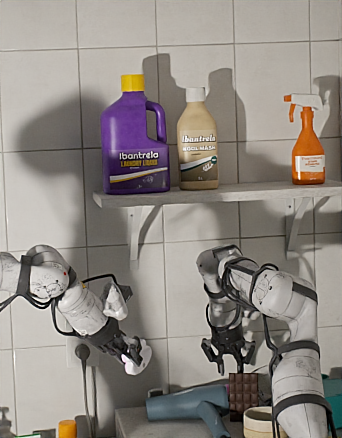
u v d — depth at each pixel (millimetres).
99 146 2234
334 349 2353
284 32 2270
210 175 2128
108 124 2080
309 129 2156
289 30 2271
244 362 2130
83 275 2254
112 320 1700
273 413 1567
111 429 2295
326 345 2349
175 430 2078
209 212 2282
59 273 1558
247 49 2261
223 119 2268
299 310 1678
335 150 2311
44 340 2255
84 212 2243
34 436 2176
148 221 2264
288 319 1693
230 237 2294
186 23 2237
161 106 2128
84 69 2214
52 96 2210
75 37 2206
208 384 2318
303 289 1682
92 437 2257
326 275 2334
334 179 2317
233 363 2322
